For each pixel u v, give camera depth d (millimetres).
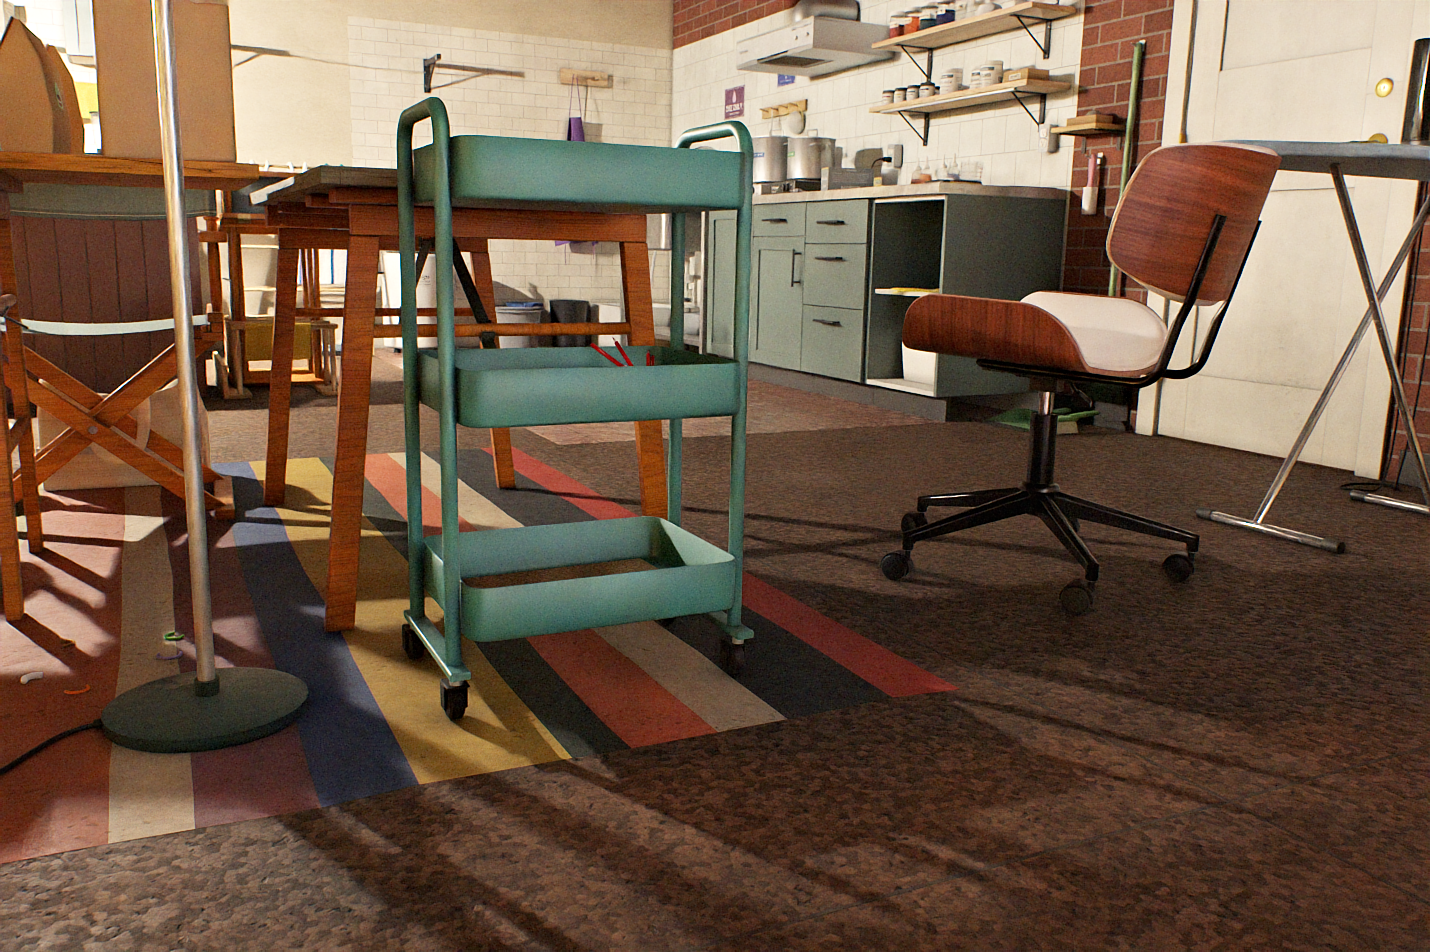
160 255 4540
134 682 1643
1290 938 1078
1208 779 1406
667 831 1253
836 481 3214
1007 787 1374
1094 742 1507
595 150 1445
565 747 1458
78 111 2059
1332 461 3553
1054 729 1546
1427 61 2583
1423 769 1447
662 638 1877
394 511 2737
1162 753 1478
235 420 4094
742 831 1256
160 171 1885
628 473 3267
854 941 1059
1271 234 3704
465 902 1109
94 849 1191
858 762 1433
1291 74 3593
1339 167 2517
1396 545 2609
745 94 6758
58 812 1266
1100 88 4296
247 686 1565
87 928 1054
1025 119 4666
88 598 2024
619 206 1547
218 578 2161
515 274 7409
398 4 6806
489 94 7134
